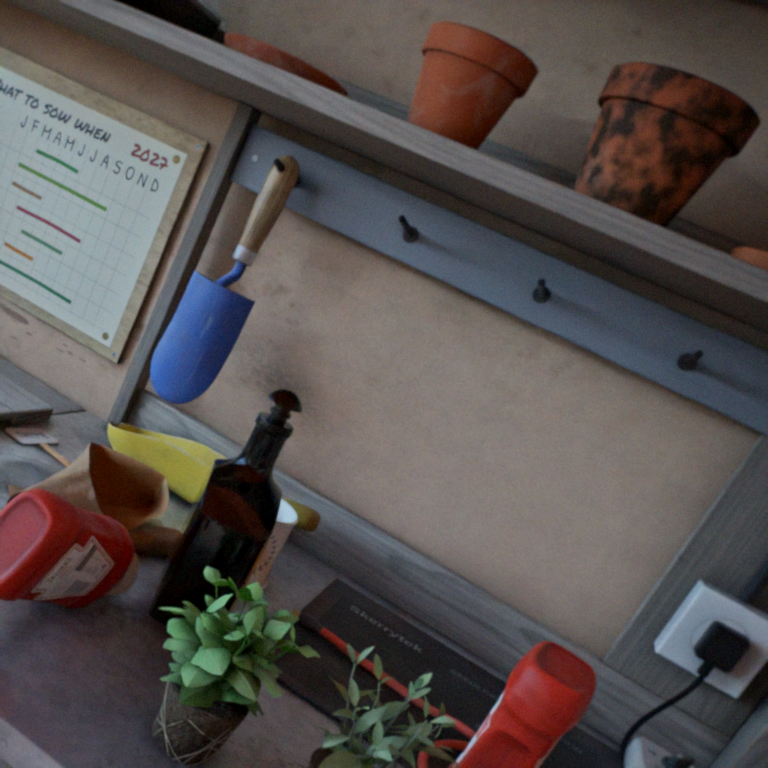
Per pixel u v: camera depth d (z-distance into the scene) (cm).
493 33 90.0
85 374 117.8
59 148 113.7
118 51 109.0
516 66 74.8
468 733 74.9
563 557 94.1
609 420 90.2
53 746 53.7
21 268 118.9
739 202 82.7
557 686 54.1
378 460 101.6
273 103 83.5
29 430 99.4
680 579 86.1
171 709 56.7
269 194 93.9
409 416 99.3
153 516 84.7
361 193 94.5
